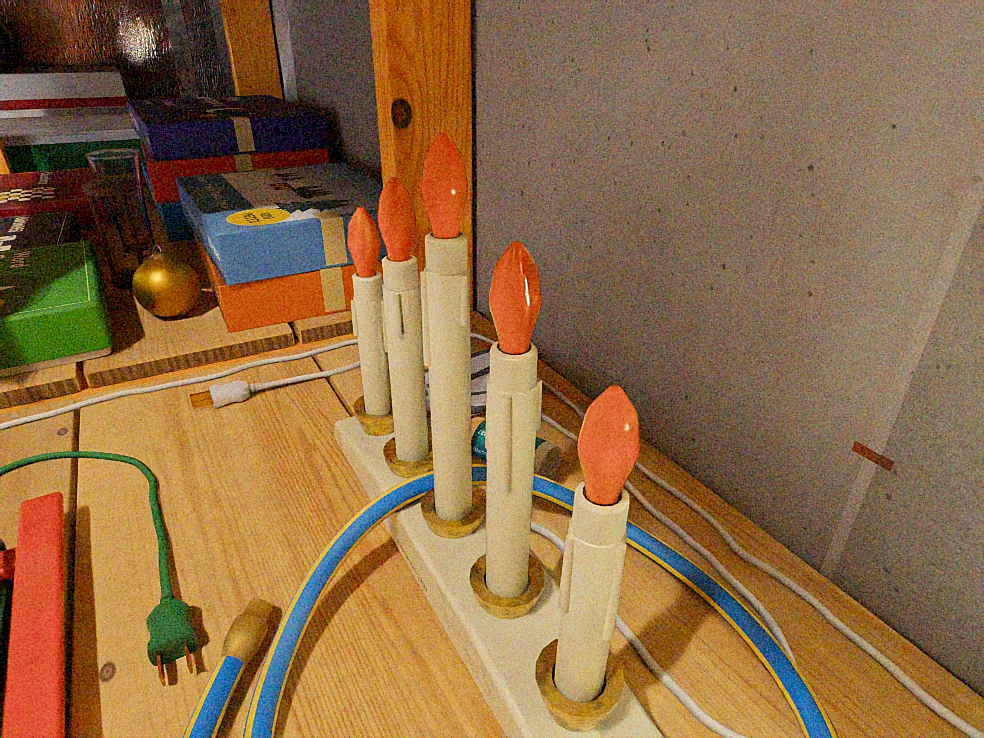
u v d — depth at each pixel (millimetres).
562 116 504
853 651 332
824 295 340
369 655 326
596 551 216
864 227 312
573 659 247
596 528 212
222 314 686
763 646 318
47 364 587
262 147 958
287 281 667
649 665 319
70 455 467
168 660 320
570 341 572
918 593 333
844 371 340
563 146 512
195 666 319
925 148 280
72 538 408
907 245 296
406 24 552
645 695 309
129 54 1828
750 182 364
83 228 976
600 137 469
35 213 933
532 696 277
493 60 574
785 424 383
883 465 331
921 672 322
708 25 364
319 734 290
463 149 631
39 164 1234
